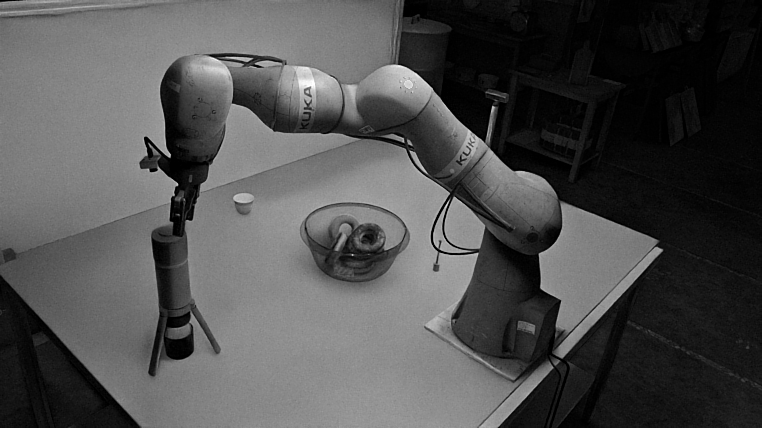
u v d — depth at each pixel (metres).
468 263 1.881
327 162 2.459
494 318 1.472
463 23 5.573
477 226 2.097
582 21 5.535
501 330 1.475
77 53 1.630
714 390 2.801
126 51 1.732
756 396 2.791
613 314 3.259
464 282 1.787
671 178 5.018
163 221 1.937
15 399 2.389
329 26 2.302
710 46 6.772
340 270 1.688
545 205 1.318
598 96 4.358
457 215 2.156
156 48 1.798
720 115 6.781
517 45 5.244
